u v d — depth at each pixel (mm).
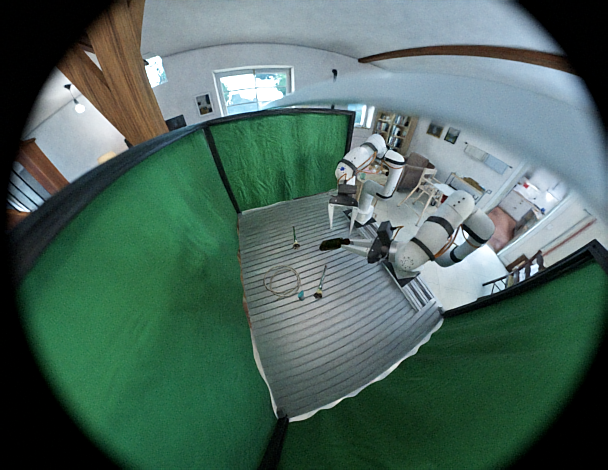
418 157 2403
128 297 97
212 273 379
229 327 343
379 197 676
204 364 178
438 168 2362
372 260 429
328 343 474
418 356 364
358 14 546
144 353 82
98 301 55
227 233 638
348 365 404
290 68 1724
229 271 532
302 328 504
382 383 322
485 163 1399
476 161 1567
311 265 709
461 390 122
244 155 691
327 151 890
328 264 716
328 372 387
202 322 239
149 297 134
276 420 247
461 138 1646
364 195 760
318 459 100
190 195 359
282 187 971
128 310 90
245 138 624
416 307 525
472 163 1651
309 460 100
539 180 1489
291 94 125
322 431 182
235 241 724
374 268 701
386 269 696
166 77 884
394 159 508
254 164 759
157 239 189
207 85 1316
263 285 632
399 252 356
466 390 113
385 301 580
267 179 876
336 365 413
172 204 256
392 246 403
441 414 101
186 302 222
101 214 79
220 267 456
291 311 561
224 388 184
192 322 208
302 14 601
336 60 1693
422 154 2585
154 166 190
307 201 1079
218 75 1362
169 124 1280
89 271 54
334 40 1144
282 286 639
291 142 756
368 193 738
